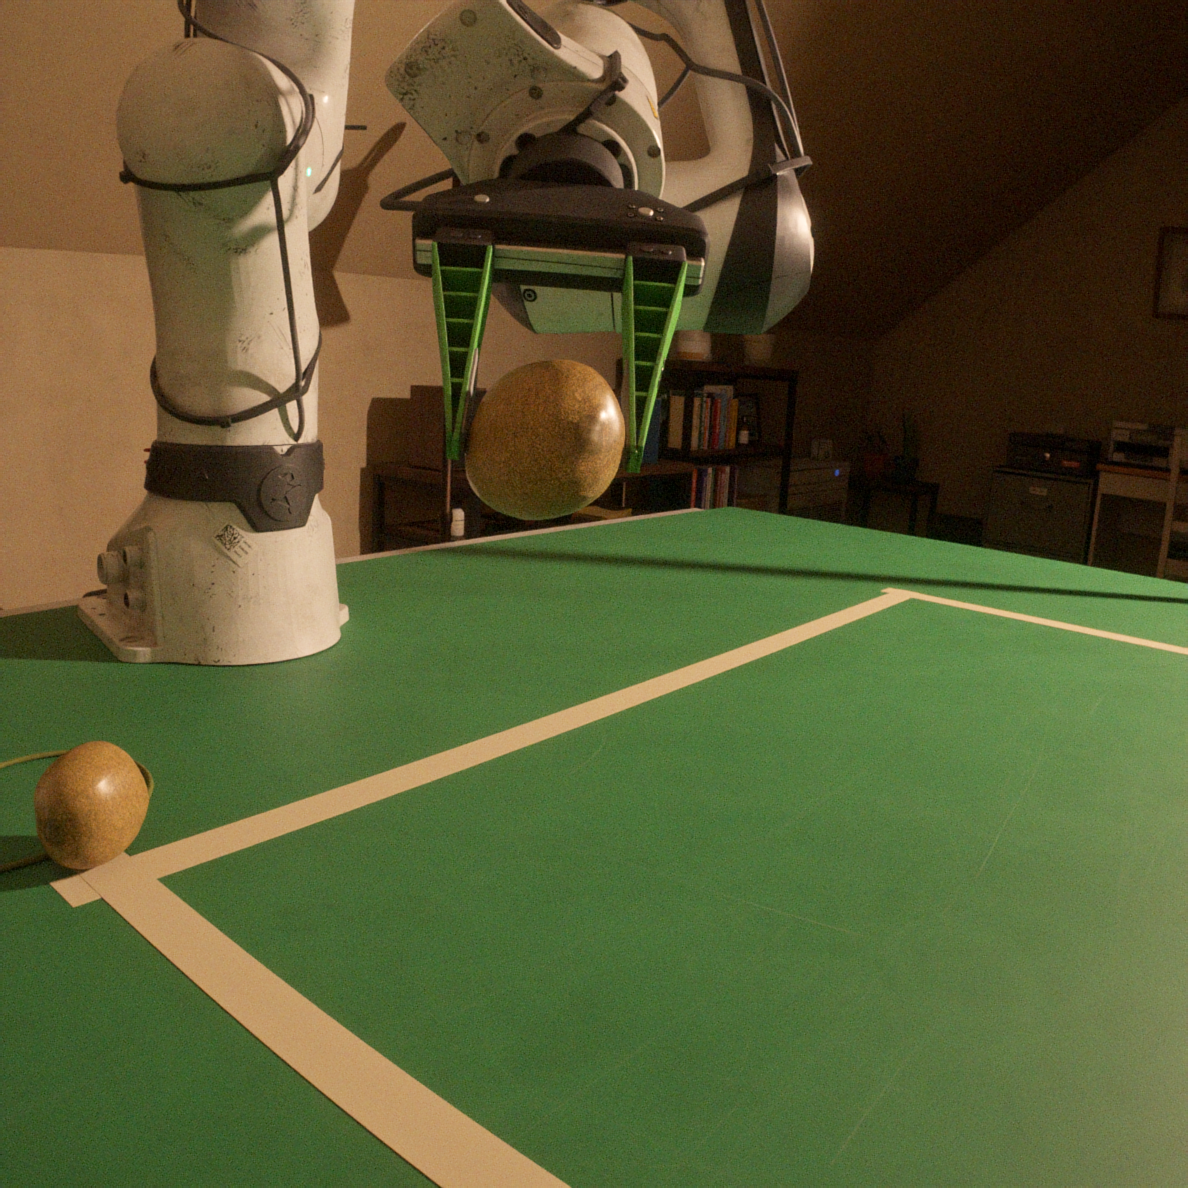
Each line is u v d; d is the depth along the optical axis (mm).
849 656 729
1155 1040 290
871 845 429
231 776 465
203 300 581
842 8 2406
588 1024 300
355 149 2129
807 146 2984
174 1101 251
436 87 394
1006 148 3598
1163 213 4005
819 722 585
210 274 571
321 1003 301
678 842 427
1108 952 343
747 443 3684
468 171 424
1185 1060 279
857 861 414
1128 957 339
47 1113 239
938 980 327
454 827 430
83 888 353
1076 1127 253
